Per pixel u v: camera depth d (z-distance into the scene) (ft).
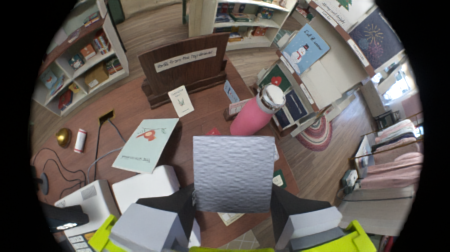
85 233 0.602
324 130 5.766
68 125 0.947
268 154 0.342
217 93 1.492
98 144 1.044
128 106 1.230
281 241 0.226
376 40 0.429
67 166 0.837
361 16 0.427
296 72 1.464
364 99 9.010
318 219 0.189
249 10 4.609
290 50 1.389
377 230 1.953
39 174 0.553
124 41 4.745
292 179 1.418
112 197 0.943
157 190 0.769
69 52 1.873
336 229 0.177
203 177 0.357
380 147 3.875
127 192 0.711
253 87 2.532
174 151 1.233
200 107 1.404
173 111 1.330
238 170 0.349
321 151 5.396
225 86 1.452
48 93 1.824
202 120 1.372
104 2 1.540
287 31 7.887
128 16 5.198
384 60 0.448
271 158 0.342
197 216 1.118
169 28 5.492
